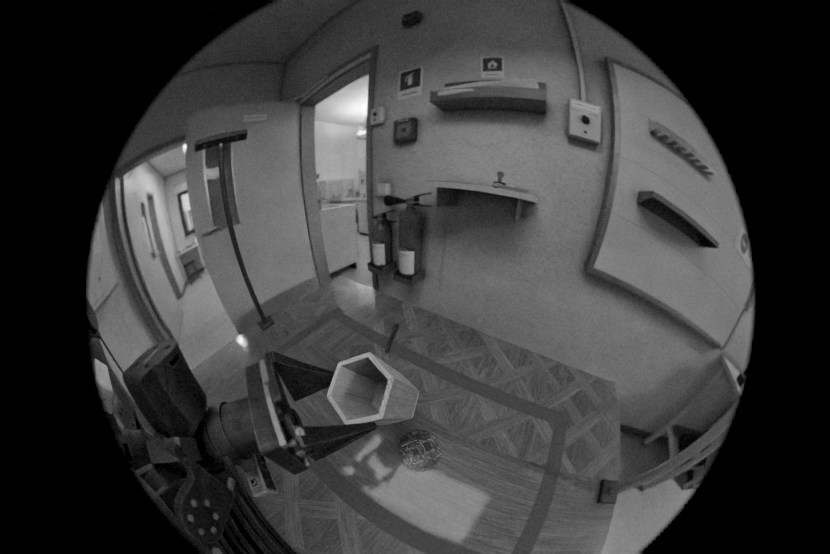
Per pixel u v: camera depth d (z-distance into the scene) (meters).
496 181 0.653
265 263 1.393
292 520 0.139
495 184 0.601
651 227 0.319
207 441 0.063
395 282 1.267
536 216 0.633
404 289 1.249
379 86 0.614
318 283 2.071
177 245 1.961
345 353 0.507
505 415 0.365
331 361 0.478
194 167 0.492
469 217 0.798
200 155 0.484
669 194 0.205
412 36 0.340
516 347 0.545
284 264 1.574
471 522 0.178
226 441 0.075
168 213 1.437
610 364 0.653
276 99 0.929
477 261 0.881
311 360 0.473
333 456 0.276
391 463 0.280
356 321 0.624
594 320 0.649
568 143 0.411
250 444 0.090
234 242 0.387
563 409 0.354
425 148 0.728
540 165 0.523
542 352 0.883
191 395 0.065
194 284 2.212
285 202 1.343
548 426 0.325
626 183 0.322
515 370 0.472
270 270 1.460
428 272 1.076
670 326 0.373
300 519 0.147
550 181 0.533
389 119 0.717
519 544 0.118
